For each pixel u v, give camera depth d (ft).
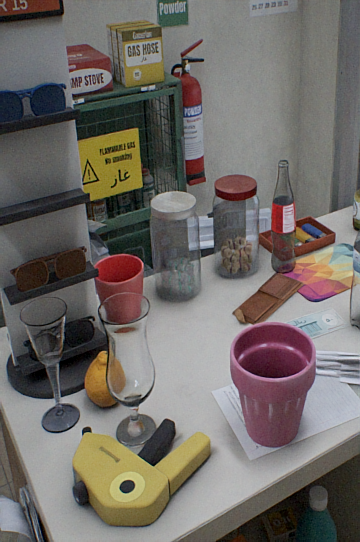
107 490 2.880
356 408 3.490
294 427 3.230
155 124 9.120
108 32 7.966
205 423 3.408
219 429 3.370
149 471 2.970
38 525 3.351
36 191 3.394
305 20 10.250
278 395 3.005
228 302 4.384
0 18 2.987
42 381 3.625
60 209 3.328
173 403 3.541
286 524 4.770
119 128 9.155
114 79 8.152
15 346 3.639
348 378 3.674
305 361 3.282
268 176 11.080
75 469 3.000
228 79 9.944
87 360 3.772
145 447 3.127
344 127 10.165
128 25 7.873
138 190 8.305
